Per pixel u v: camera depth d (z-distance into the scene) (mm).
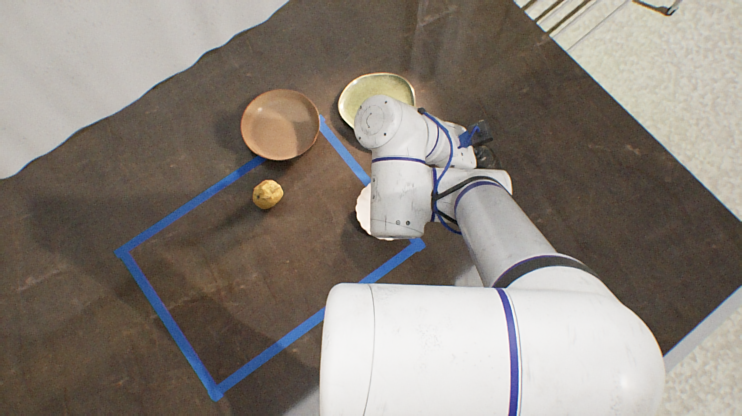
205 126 1473
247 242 1370
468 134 1161
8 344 1291
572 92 1506
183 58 1490
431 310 458
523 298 475
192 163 1439
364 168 1434
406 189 999
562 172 1431
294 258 1357
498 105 1493
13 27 1120
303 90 1508
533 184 1420
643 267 1350
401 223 992
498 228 730
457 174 1013
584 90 1508
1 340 1294
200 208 1399
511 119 1480
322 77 1521
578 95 1503
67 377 1267
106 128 1471
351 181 1423
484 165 1264
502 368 433
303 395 1255
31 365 1276
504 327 447
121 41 1323
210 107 1491
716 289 1333
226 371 1272
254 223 1386
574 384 431
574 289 503
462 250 1364
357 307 460
